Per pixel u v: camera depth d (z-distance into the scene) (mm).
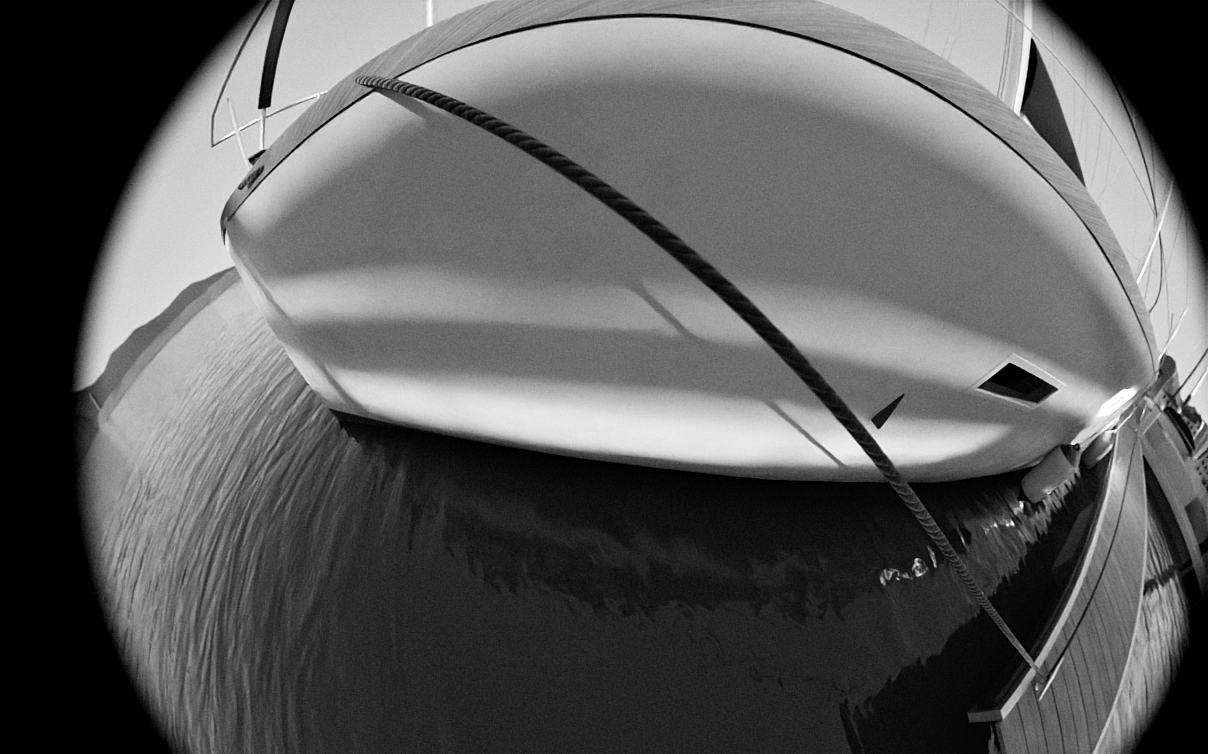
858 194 311
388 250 475
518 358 794
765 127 265
